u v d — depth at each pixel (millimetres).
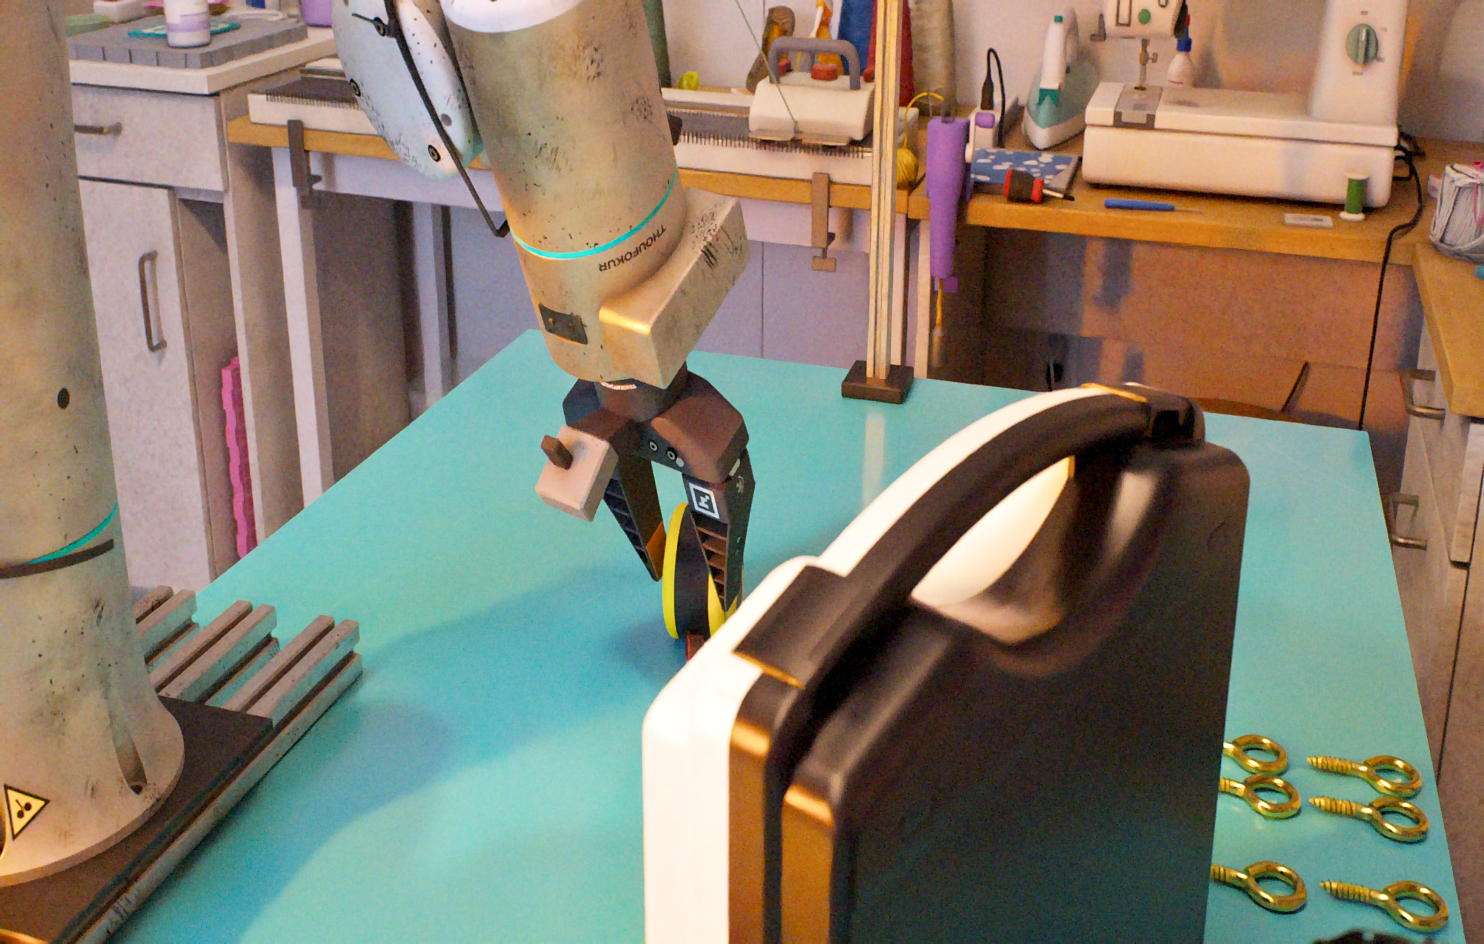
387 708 947
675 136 829
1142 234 1931
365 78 823
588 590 1081
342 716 939
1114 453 600
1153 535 576
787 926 450
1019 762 512
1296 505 1214
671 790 472
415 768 892
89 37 2468
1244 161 1966
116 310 2525
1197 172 1988
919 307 2084
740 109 2233
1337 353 2392
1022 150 2180
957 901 493
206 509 2594
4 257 681
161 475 2591
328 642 947
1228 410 2266
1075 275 2491
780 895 449
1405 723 943
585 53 729
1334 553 1142
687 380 893
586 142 751
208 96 2355
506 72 729
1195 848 678
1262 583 1100
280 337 2570
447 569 1107
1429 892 792
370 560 1119
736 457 888
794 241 2202
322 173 2430
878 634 478
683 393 887
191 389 2528
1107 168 2023
